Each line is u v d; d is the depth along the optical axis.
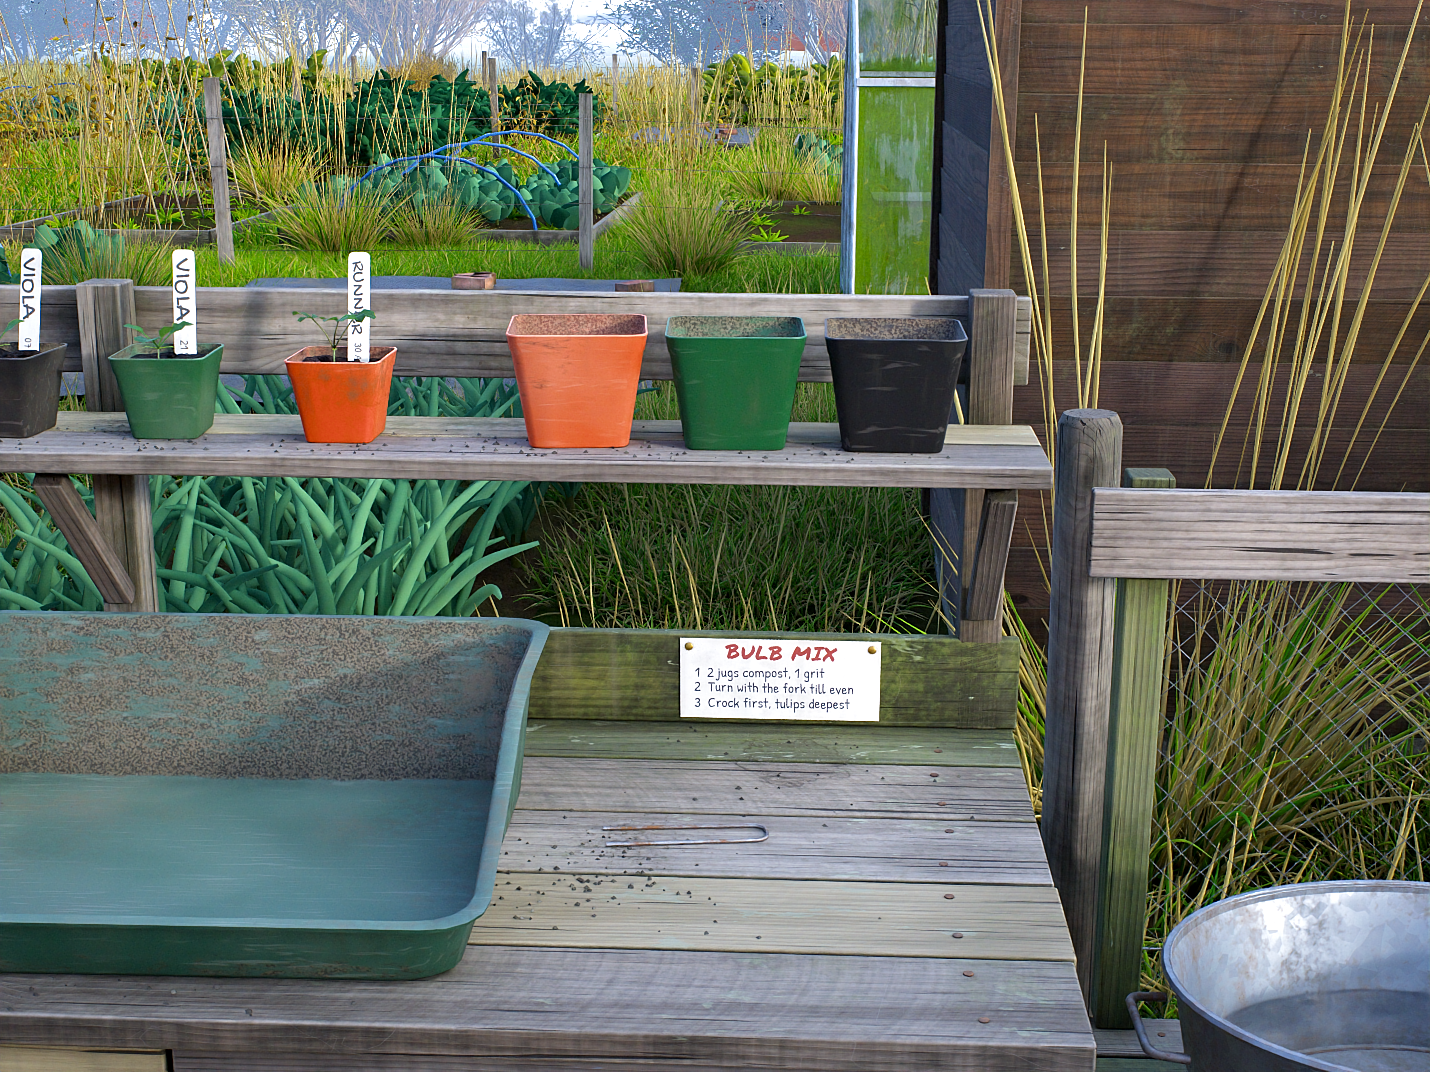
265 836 1.671
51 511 1.792
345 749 1.787
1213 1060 1.619
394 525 4.032
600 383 1.714
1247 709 3.534
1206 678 3.837
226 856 1.630
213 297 1.910
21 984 1.420
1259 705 3.348
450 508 3.947
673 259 11.441
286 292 1.905
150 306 1.916
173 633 1.774
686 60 49.233
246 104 17.284
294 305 1.908
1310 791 3.375
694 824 1.701
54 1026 1.379
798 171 16.472
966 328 1.880
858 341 1.681
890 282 10.300
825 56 46.973
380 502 4.721
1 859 1.622
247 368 1.929
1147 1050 1.636
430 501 4.094
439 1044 1.367
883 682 1.936
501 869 1.620
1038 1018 1.378
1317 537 1.836
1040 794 3.240
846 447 1.728
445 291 1.899
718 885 1.590
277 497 4.831
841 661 1.931
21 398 1.751
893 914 1.539
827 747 1.896
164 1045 1.379
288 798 1.753
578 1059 1.364
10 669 1.784
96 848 1.645
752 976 1.437
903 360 1.688
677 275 11.395
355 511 4.286
